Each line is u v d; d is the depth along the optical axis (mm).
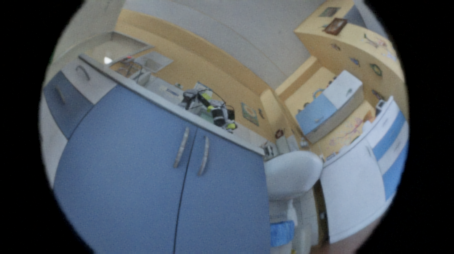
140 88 338
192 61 1521
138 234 109
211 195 289
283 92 2328
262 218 316
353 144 556
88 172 110
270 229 318
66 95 97
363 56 373
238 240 218
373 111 600
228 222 253
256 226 281
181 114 395
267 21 1526
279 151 1352
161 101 371
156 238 128
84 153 122
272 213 689
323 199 840
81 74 164
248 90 2178
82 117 148
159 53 1140
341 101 949
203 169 332
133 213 140
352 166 497
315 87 1803
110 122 219
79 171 88
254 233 257
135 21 1174
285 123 1494
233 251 182
